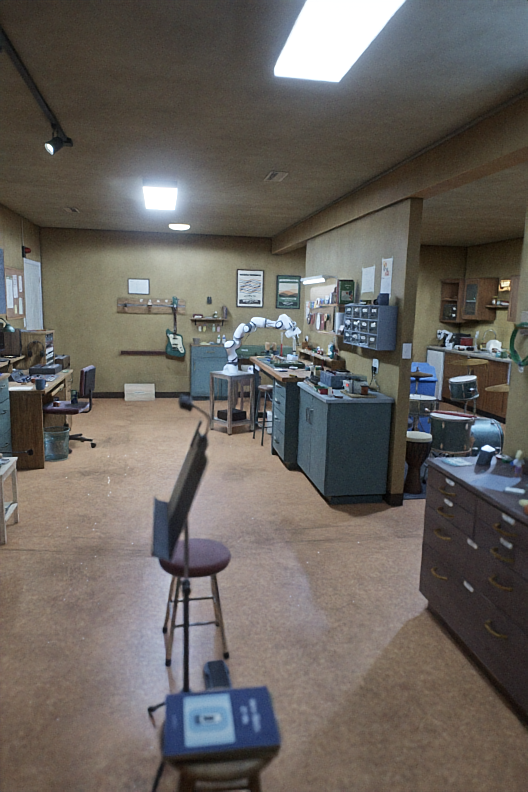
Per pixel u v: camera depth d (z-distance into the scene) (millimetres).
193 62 2501
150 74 2646
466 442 4959
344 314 5412
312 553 3610
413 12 2028
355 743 2054
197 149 3933
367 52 2358
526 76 2560
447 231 7841
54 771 1899
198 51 2389
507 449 2972
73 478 4989
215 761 1386
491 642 2315
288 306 9321
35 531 3840
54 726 2098
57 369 6290
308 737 2077
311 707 2231
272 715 1507
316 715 2189
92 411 7970
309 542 3775
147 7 2040
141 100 2994
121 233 8676
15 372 5807
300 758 1980
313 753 2003
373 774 1920
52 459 5552
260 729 1456
